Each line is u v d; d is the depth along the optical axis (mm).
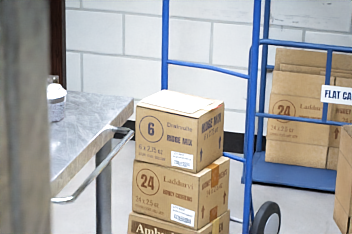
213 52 4506
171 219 3506
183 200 3447
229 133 4626
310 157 4423
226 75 4529
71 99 2535
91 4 4583
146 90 4667
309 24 4332
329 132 4378
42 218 561
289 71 4389
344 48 3991
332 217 4044
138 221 3576
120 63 4653
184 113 3347
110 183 2596
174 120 3364
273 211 3684
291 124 4416
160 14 4509
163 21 3566
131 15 4549
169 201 3484
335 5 4269
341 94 4062
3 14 472
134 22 4558
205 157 3426
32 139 532
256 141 4604
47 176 560
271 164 4460
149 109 3401
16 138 514
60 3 4482
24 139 521
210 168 3439
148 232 3568
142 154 3478
